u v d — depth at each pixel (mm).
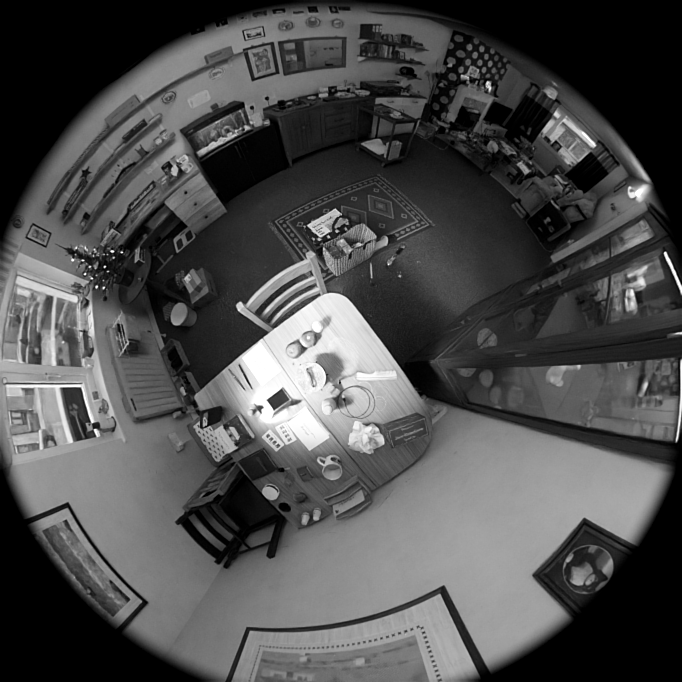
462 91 850
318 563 538
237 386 878
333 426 866
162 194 988
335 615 254
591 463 188
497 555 222
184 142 871
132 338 941
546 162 1589
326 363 886
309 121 1207
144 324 1462
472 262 1703
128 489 543
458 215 1750
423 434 765
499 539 262
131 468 654
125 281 1002
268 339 894
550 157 1362
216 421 820
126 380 899
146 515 534
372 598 290
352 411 871
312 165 1804
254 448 856
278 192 1767
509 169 1752
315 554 603
